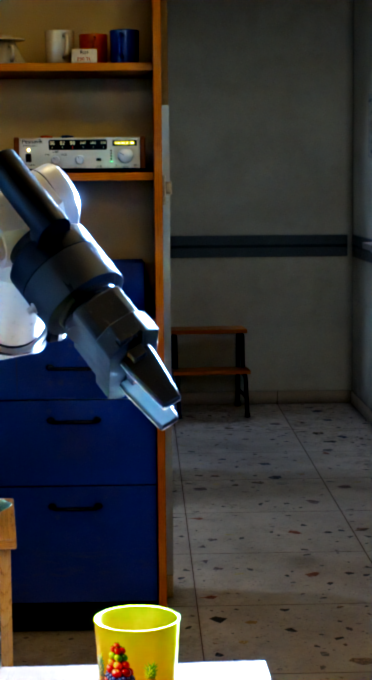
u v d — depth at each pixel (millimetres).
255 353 8097
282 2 7895
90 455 3948
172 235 8012
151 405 1341
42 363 3917
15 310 1504
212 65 7920
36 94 4197
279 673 3697
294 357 8106
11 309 1502
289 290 8065
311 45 7925
